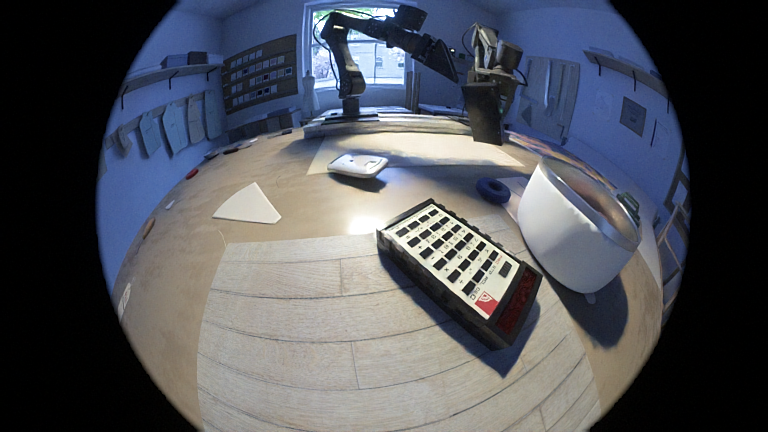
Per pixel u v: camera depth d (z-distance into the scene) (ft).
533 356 0.238
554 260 0.400
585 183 0.554
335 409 0.175
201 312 0.253
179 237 0.454
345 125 1.653
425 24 4.709
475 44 1.401
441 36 5.159
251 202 0.739
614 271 0.204
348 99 1.662
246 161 1.229
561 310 0.321
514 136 2.490
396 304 0.413
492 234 0.621
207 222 0.587
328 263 0.504
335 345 0.311
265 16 2.704
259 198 0.770
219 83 3.775
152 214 0.507
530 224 0.525
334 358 0.283
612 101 1.397
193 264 0.379
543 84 3.980
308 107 5.564
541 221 0.464
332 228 0.641
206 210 0.661
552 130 4.385
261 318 0.321
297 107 6.162
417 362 0.288
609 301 0.249
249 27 2.731
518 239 0.595
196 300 0.275
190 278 0.326
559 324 0.285
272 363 0.231
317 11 3.726
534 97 4.697
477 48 1.407
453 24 4.708
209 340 0.193
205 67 2.177
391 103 7.067
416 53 0.905
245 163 1.192
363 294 0.432
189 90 2.128
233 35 2.576
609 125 1.886
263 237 0.571
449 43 5.414
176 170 2.516
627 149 1.415
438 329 0.355
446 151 1.360
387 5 4.116
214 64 2.491
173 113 1.686
